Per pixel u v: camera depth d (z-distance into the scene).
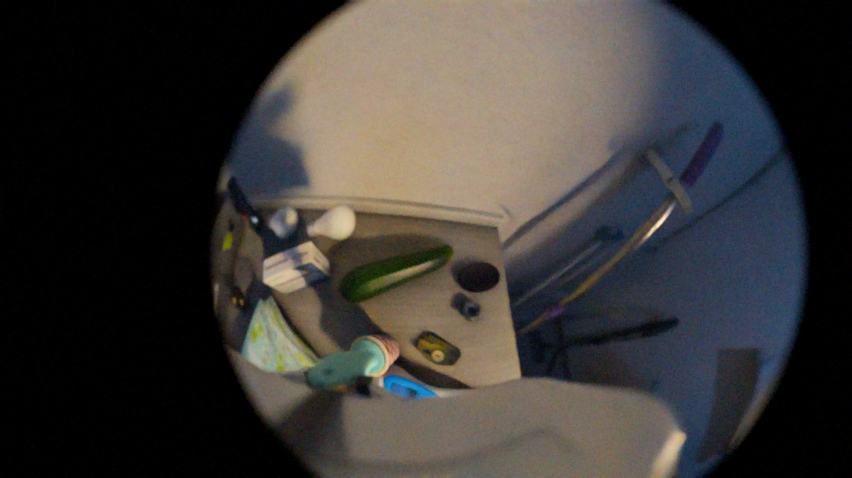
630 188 0.326
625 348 0.846
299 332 0.109
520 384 0.059
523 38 0.078
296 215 0.142
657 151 0.212
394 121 0.141
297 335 0.101
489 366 0.250
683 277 0.607
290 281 0.107
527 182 0.292
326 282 0.171
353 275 0.169
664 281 0.708
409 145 0.181
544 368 1.175
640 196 0.356
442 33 0.060
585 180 0.299
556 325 1.410
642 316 0.797
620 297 0.953
